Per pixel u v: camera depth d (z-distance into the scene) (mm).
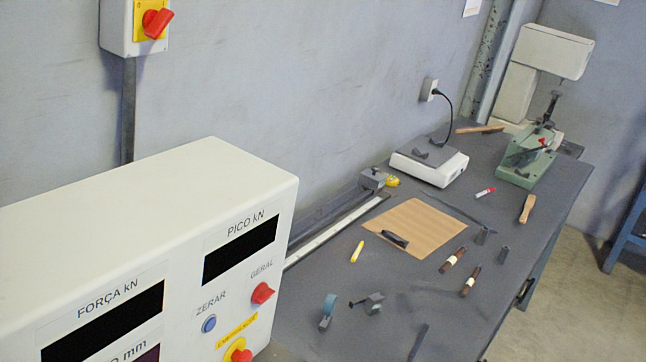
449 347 1439
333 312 1473
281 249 1094
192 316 920
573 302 3288
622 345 3025
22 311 639
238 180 989
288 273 1580
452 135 2756
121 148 1147
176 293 856
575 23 3703
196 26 1211
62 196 849
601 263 3738
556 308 3206
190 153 1043
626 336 3100
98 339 746
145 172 954
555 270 3557
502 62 2975
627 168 3799
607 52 3655
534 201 2198
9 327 620
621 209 3897
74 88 1020
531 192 2349
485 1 2763
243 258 983
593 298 3363
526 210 2110
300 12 1508
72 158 1078
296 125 1726
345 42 1774
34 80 949
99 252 753
